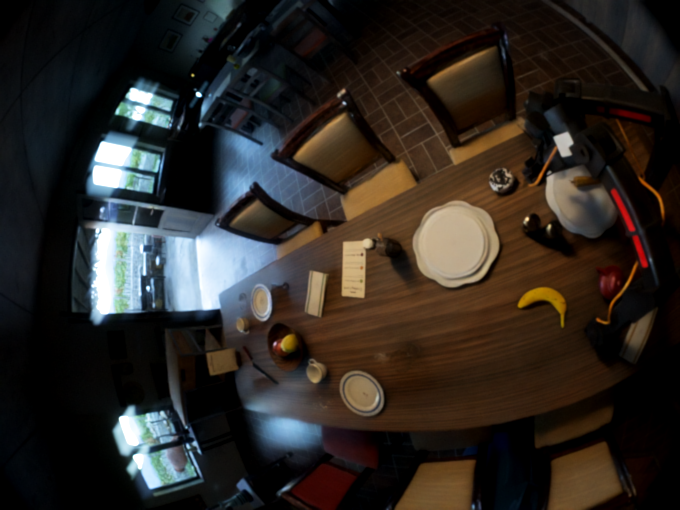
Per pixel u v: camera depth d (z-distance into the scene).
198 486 1.929
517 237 0.531
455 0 1.145
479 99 0.647
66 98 1.058
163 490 1.554
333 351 0.906
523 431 0.851
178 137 3.994
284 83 1.853
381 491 1.366
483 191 0.598
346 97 0.770
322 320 0.953
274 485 2.297
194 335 3.142
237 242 2.889
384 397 0.747
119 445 1.457
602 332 0.271
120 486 1.069
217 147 3.779
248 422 2.646
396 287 0.765
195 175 4.140
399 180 1.073
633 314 0.133
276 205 1.192
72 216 1.985
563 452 0.383
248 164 2.905
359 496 1.485
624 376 0.227
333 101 0.790
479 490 0.439
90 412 1.385
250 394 1.283
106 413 1.562
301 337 1.022
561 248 0.441
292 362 1.015
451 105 0.689
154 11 2.168
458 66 0.541
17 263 0.778
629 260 0.278
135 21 1.777
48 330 1.320
